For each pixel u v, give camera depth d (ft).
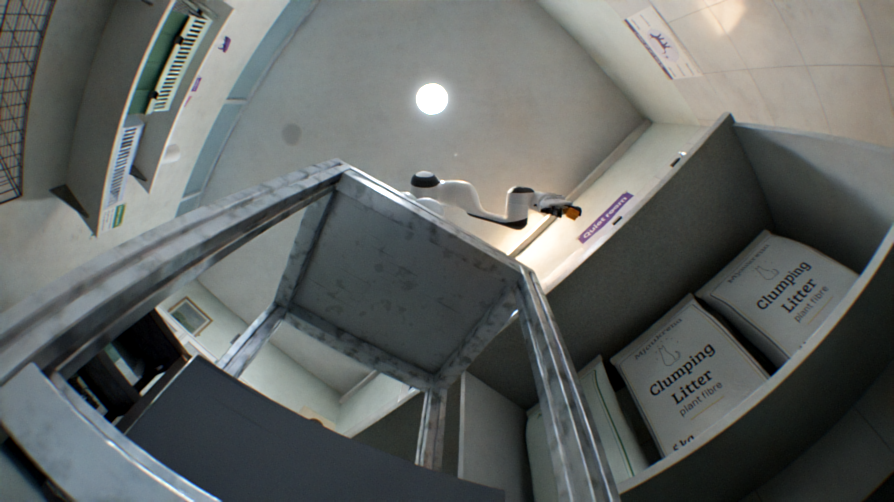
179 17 2.502
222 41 4.158
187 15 2.582
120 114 2.651
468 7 6.121
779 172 1.718
